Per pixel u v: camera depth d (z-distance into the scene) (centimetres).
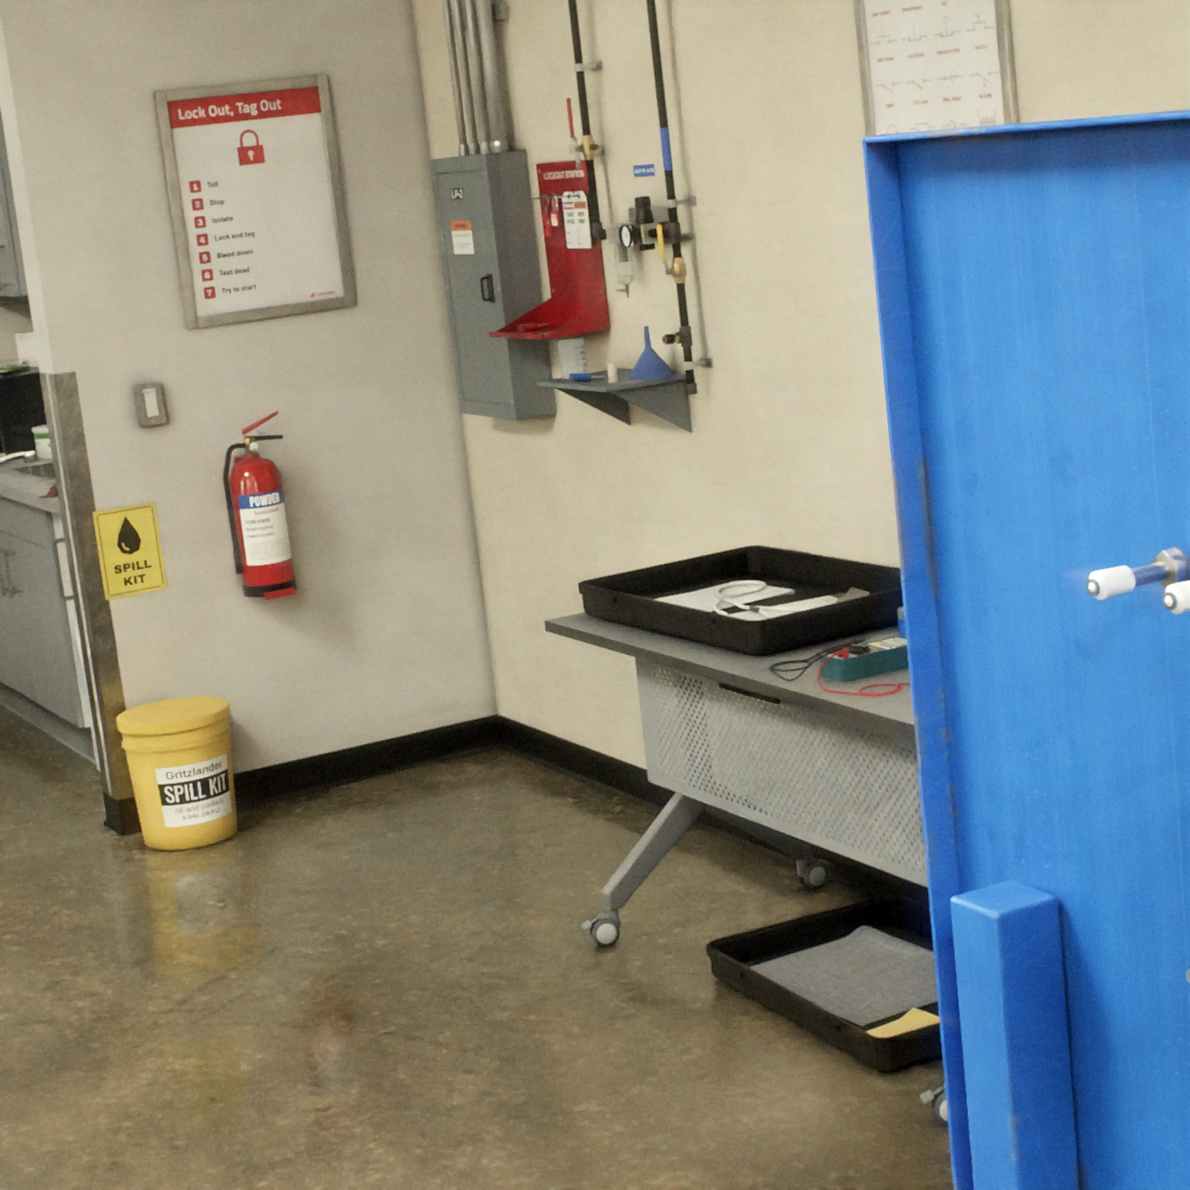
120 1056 521.3
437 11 694.5
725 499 600.5
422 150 716.0
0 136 832.3
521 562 713.2
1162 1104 74.3
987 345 75.1
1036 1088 77.3
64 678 775.5
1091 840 75.1
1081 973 76.8
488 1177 440.1
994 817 79.5
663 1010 513.4
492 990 537.0
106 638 689.1
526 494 701.5
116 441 683.9
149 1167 460.9
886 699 444.5
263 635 711.0
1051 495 73.7
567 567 686.5
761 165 557.3
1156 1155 75.0
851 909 542.3
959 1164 83.4
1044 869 77.5
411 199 716.3
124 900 634.2
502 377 672.3
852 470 547.4
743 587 551.6
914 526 79.4
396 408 721.9
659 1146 445.3
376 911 601.9
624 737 674.5
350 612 722.8
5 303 898.6
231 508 690.0
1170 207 66.5
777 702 479.2
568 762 709.1
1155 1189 75.4
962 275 75.6
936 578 79.9
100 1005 555.1
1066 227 70.7
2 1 654.7
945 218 75.8
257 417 702.3
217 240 689.8
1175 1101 73.7
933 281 77.0
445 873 626.9
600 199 628.9
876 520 542.5
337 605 720.6
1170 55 430.4
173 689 700.2
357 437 717.3
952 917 78.0
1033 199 71.8
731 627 493.0
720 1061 482.2
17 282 841.2
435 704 739.1
